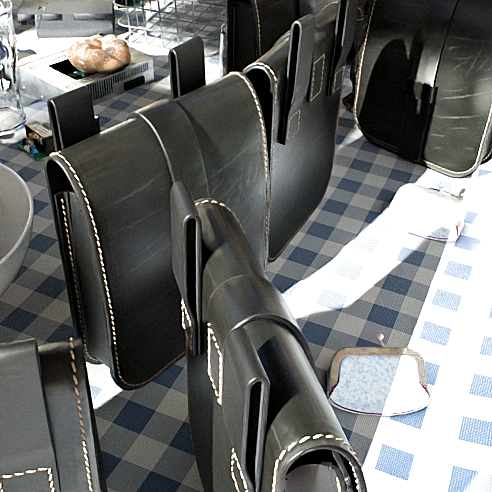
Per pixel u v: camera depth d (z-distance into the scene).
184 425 0.551
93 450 0.339
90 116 0.473
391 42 0.824
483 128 0.787
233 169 0.547
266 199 0.598
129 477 0.512
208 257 0.376
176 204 0.361
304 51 0.579
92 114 0.474
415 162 0.878
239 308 0.337
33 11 1.145
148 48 1.141
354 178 0.846
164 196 0.498
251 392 0.296
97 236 0.461
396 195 0.781
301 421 0.287
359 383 0.571
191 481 0.511
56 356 0.312
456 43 0.770
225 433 0.386
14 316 0.641
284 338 0.328
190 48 0.522
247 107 0.547
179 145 0.497
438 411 0.567
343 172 0.856
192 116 0.511
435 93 0.809
